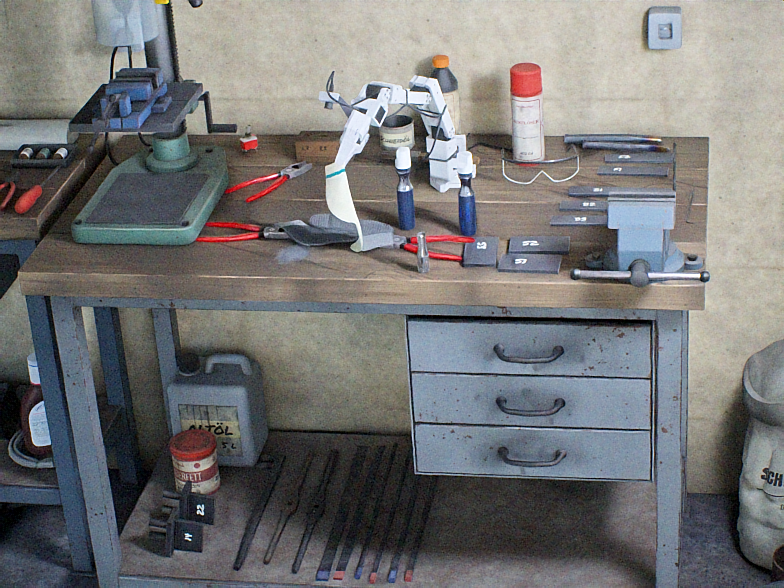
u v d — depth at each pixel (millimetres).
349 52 3781
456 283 3200
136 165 3697
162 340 4074
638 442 3319
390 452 4028
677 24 3563
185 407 3980
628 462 3342
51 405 3807
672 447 3307
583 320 3449
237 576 3665
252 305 3351
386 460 4016
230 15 3797
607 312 3213
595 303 3164
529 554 3653
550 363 3282
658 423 3291
